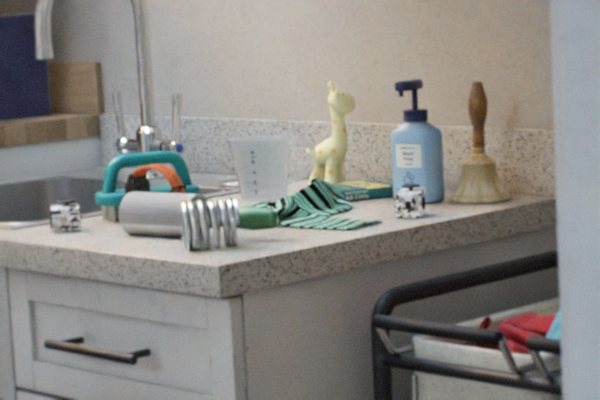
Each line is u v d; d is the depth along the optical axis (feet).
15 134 9.647
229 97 9.295
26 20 9.979
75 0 10.126
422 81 7.779
